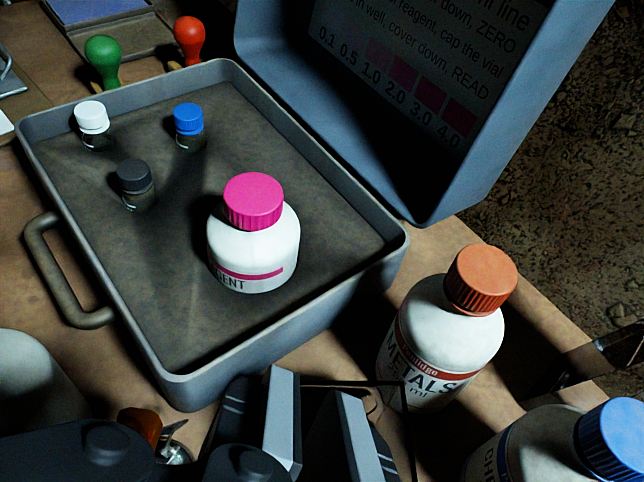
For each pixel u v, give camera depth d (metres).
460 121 0.390
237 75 0.476
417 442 0.338
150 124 0.442
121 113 0.447
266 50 0.489
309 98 0.449
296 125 0.429
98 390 0.335
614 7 0.842
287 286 0.357
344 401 0.104
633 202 0.831
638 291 0.835
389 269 0.369
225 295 0.346
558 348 0.395
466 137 0.390
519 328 0.402
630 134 0.831
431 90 0.401
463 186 0.343
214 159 0.425
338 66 0.473
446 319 0.273
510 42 0.339
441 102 0.397
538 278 0.943
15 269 0.382
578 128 0.890
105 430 0.059
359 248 0.385
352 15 0.439
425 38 0.389
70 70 0.532
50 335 0.354
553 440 0.240
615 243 0.852
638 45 0.833
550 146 0.922
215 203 0.395
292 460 0.074
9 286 0.373
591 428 0.216
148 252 0.360
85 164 0.404
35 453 0.053
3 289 0.371
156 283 0.346
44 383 0.247
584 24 0.279
